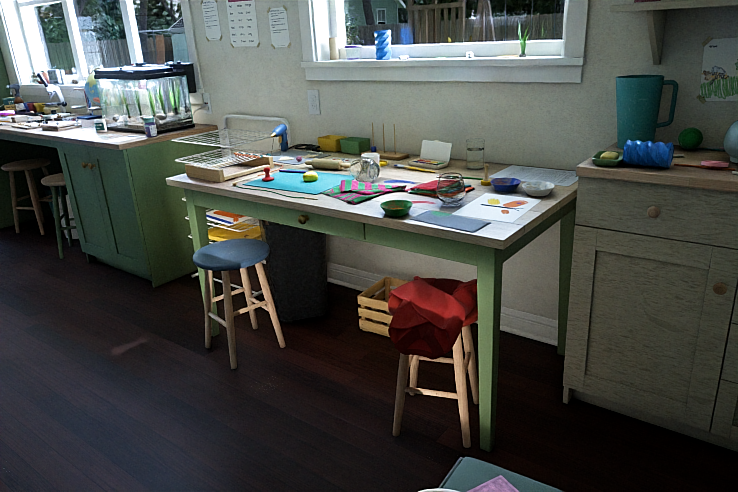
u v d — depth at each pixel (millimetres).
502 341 2451
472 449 1842
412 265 2765
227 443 1932
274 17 2807
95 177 3158
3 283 3354
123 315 2878
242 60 3037
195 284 3192
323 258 2640
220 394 2199
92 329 2755
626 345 1820
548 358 2310
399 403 1877
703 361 1683
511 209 1741
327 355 2421
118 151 2926
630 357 1824
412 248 1760
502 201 1823
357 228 1865
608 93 1991
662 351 1756
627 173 1630
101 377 2355
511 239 1546
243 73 3063
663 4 1624
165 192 3130
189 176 2385
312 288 2667
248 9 2896
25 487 1789
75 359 2501
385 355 2397
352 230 1881
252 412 2083
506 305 2512
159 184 3092
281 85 2922
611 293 1797
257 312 2830
